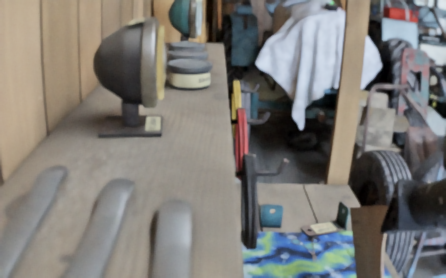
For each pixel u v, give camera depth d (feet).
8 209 1.094
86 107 1.997
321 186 4.577
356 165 7.674
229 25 16.372
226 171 1.402
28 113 1.447
